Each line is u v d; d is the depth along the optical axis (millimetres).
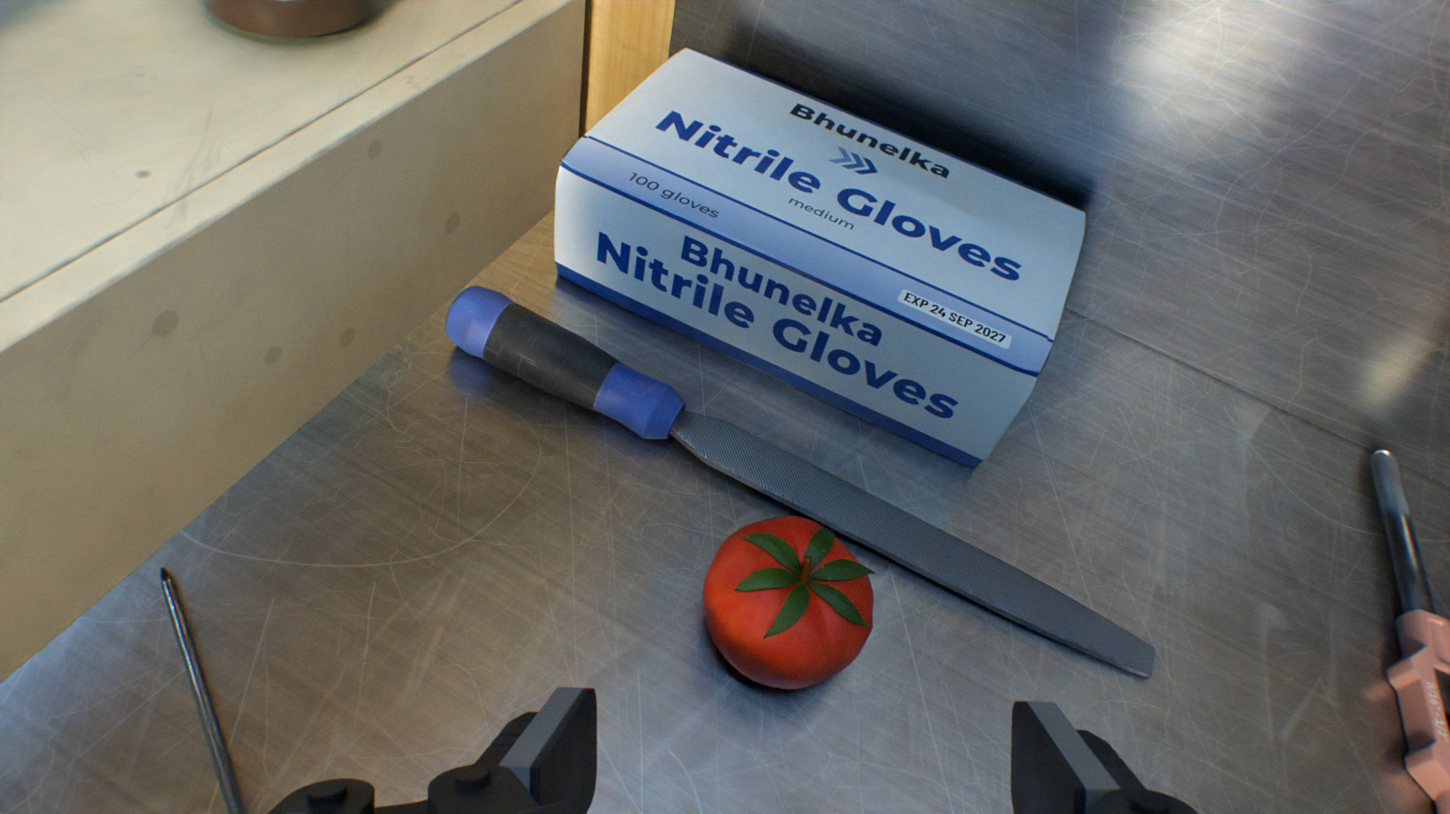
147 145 349
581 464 349
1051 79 390
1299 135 358
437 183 448
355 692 279
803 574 284
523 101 483
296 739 267
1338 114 347
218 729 262
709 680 302
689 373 388
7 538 315
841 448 376
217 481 402
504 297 364
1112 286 441
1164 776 308
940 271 360
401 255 449
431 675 287
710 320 386
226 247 342
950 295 351
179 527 393
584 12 497
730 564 287
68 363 303
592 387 350
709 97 412
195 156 350
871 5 407
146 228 321
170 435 362
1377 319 390
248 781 258
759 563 285
